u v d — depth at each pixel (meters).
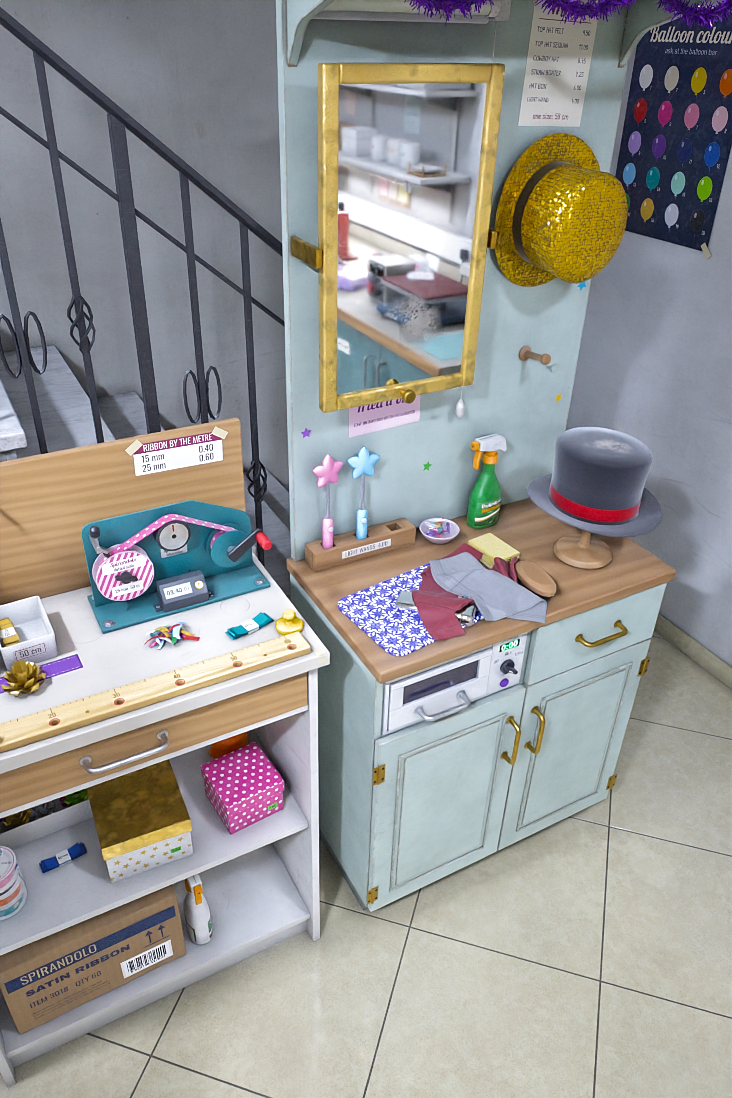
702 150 2.314
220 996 1.816
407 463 1.789
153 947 1.729
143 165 2.170
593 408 2.964
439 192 1.404
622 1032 1.768
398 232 1.404
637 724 2.555
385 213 1.375
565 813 2.118
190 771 1.820
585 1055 1.727
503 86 1.459
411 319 1.503
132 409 2.352
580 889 2.062
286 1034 1.751
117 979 1.720
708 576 2.678
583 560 1.774
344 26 1.281
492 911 2.006
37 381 2.056
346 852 1.940
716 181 2.298
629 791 2.330
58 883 1.577
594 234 1.537
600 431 1.735
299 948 1.915
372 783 1.644
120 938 1.657
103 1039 1.734
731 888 2.072
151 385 1.515
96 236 2.201
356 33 1.295
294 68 1.277
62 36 1.944
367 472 1.696
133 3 1.979
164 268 2.330
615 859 2.138
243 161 2.288
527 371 1.824
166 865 1.617
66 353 2.316
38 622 1.480
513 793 1.938
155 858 1.598
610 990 1.846
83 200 2.143
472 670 1.648
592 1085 1.677
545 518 1.954
